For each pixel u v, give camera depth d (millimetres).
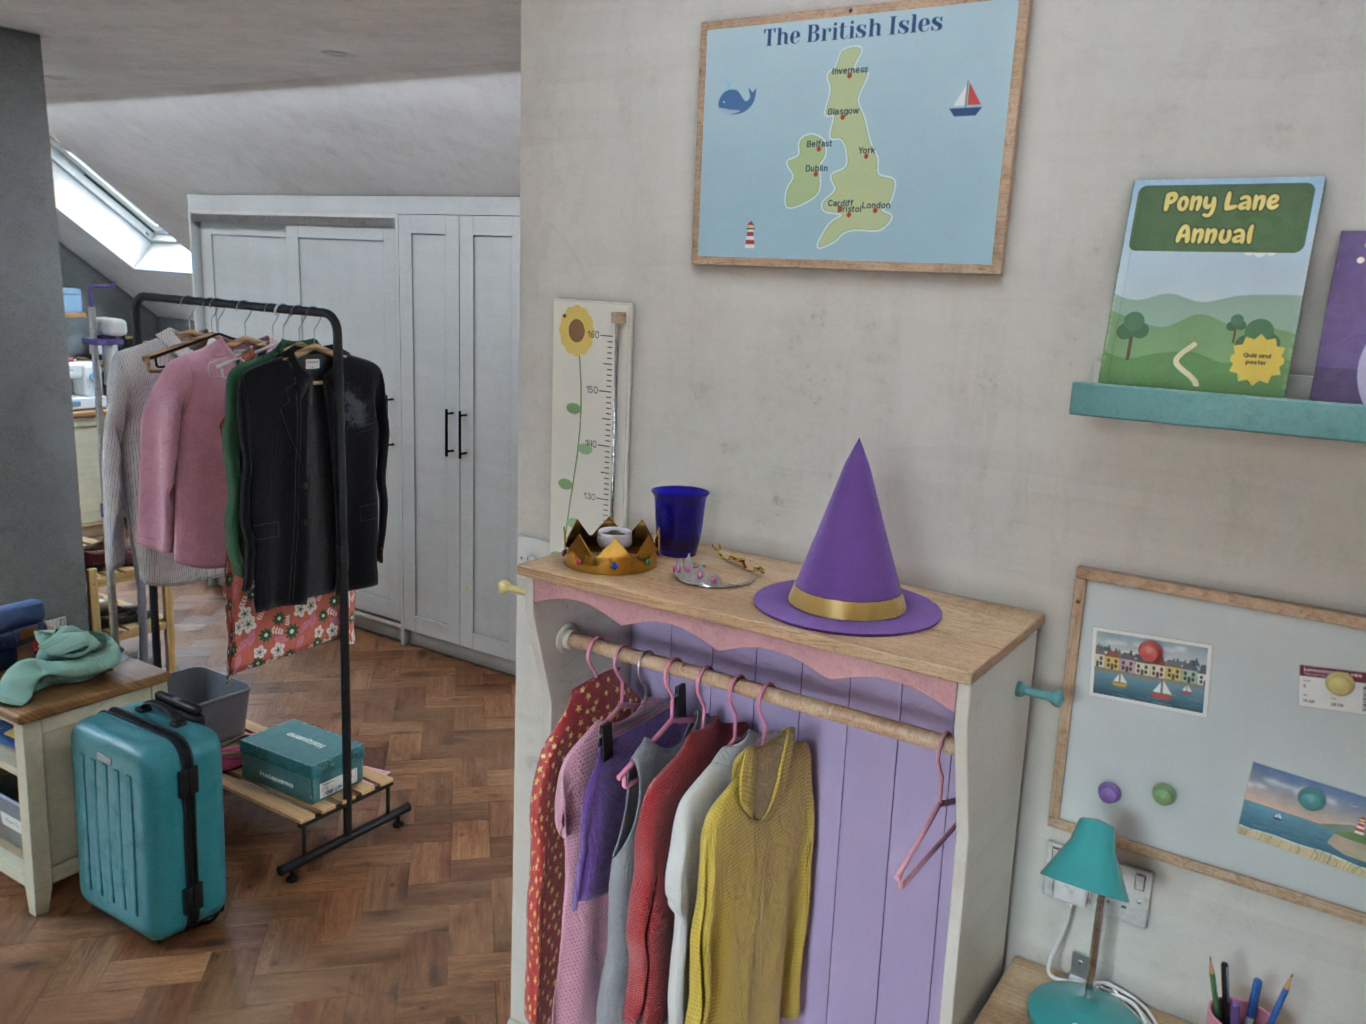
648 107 1845
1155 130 1427
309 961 2724
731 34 1724
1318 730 1417
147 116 4786
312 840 3279
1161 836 1545
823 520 1550
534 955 1758
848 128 1640
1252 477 1424
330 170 4587
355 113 4126
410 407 4700
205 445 3051
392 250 4634
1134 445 1496
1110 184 1465
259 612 3098
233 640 3058
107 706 2946
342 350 2929
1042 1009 1552
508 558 4522
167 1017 2517
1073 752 1595
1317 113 1330
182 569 3326
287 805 3135
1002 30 1499
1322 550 1393
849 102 1633
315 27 3139
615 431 1951
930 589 1692
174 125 4764
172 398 2952
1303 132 1340
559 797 1668
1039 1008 1555
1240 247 1367
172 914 2717
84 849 2816
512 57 3424
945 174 1570
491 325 4382
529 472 2117
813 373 1748
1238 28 1362
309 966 2705
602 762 1677
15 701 2799
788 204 1713
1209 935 1541
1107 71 1448
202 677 3727
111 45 3616
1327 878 1438
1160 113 1421
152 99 4635
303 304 5014
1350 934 1444
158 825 2653
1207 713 1486
